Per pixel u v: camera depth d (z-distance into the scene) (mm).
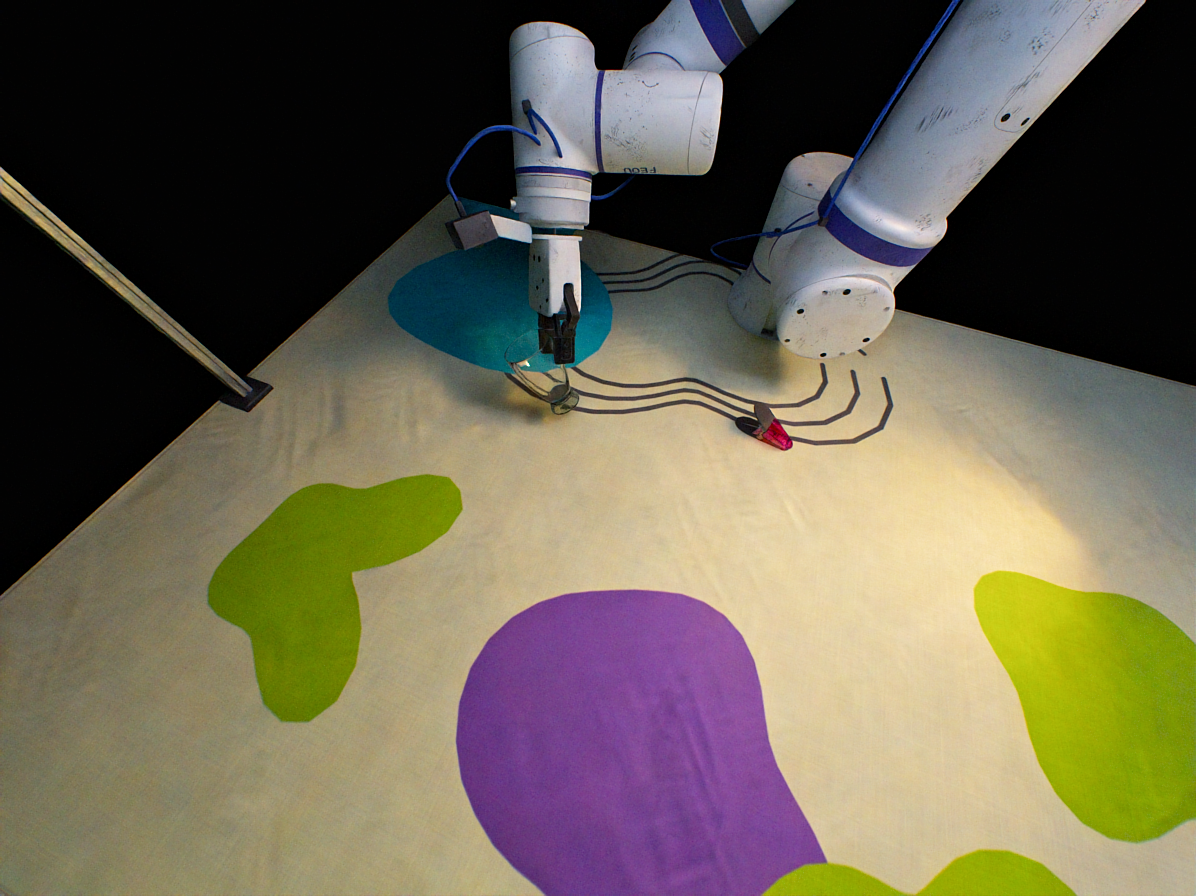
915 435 752
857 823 468
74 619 548
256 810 456
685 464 704
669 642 559
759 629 571
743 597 593
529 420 739
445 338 837
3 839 437
